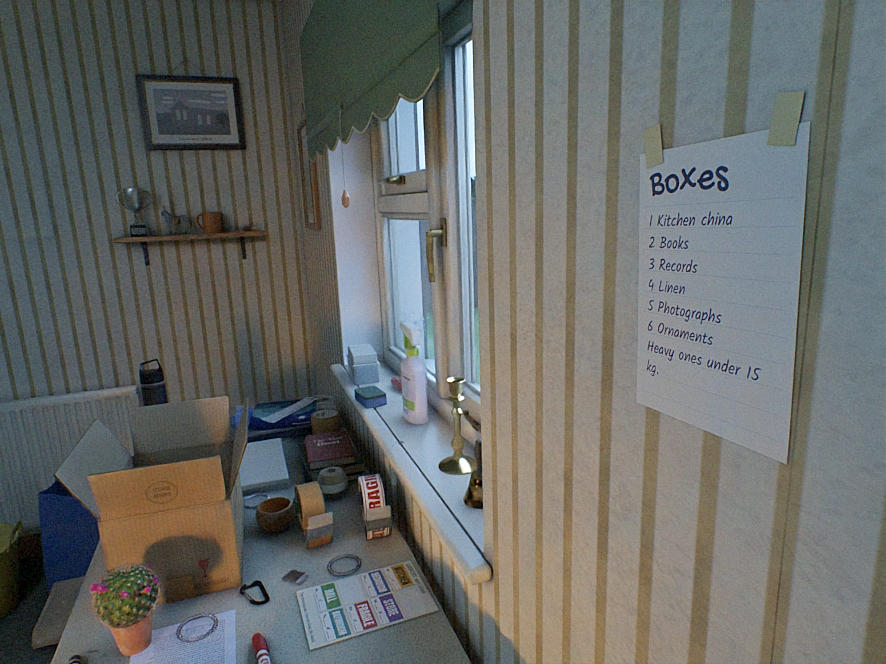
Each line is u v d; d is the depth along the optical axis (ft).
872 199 0.996
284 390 9.394
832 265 1.075
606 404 1.808
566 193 1.891
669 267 1.476
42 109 7.575
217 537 3.635
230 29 8.131
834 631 1.153
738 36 1.212
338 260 6.345
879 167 0.979
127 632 3.139
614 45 1.586
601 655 2.001
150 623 3.250
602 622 1.971
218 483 3.529
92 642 3.314
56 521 7.470
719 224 1.310
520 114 2.121
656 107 1.461
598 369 1.829
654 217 1.507
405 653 3.144
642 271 1.575
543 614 2.399
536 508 2.352
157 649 3.240
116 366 8.476
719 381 1.361
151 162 8.119
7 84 7.400
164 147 8.078
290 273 9.065
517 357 2.365
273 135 8.591
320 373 8.836
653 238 1.519
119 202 8.081
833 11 1.023
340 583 3.730
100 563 4.066
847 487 1.095
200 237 8.100
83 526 7.486
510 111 2.190
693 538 1.505
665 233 1.476
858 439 1.065
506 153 2.259
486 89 2.363
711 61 1.284
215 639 3.299
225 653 3.192
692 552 1.515
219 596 3.668
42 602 7.505
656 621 1.690
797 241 1.133
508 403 2.497
